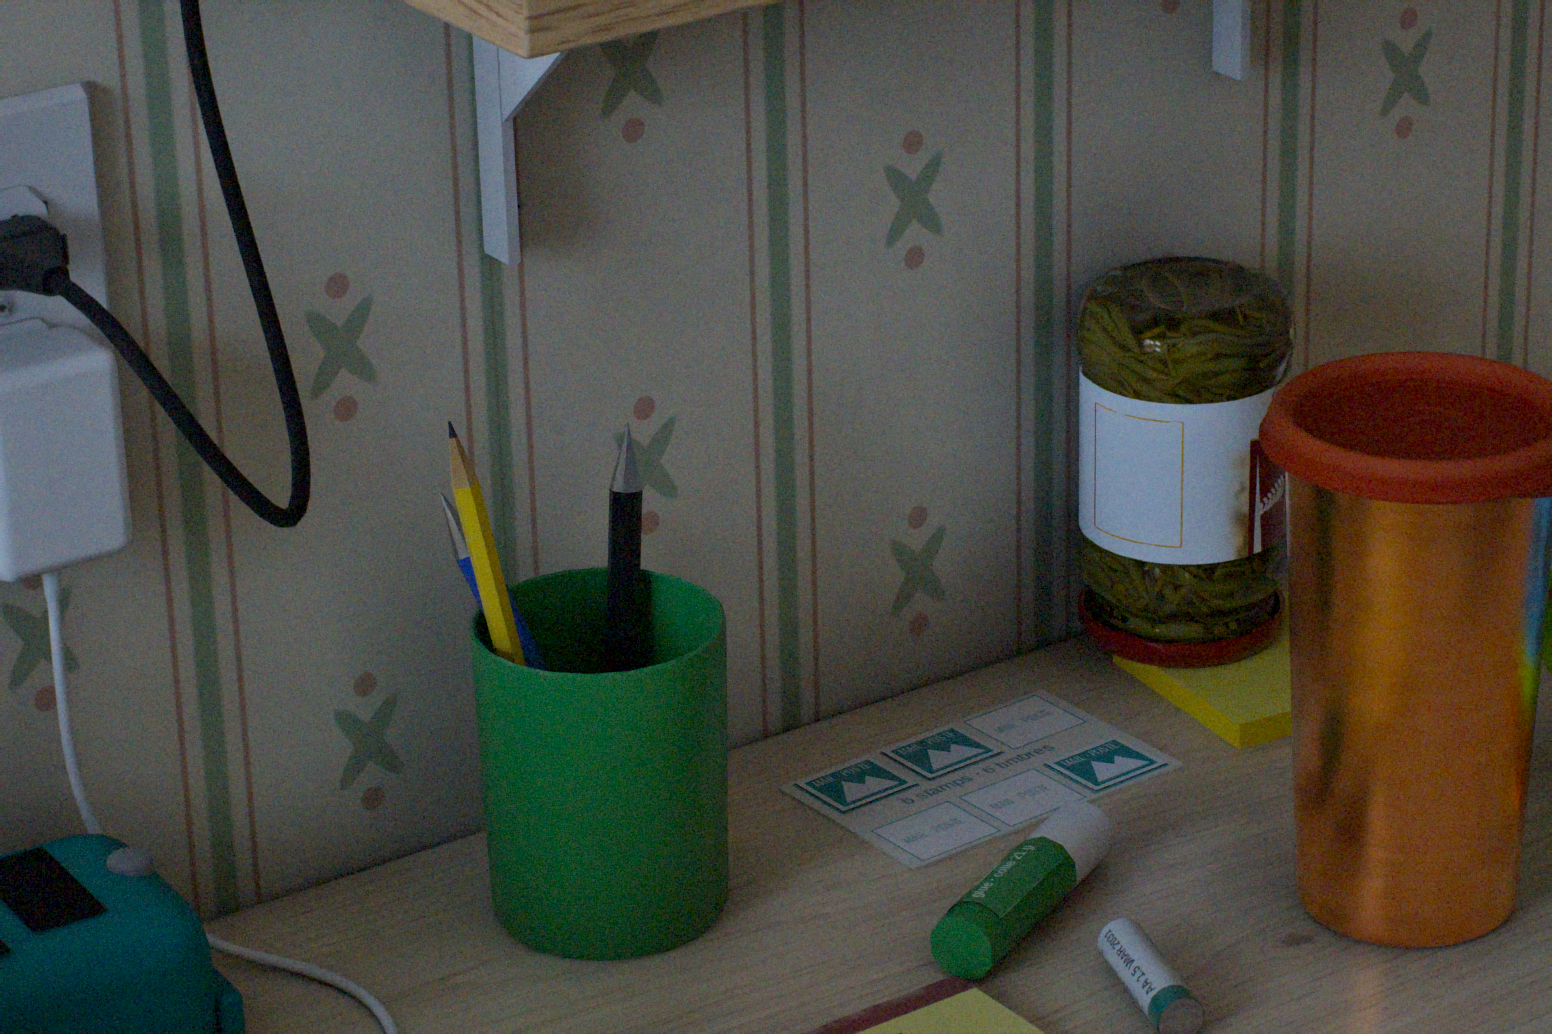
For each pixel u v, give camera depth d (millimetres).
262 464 1278
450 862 1344
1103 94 1414
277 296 1262
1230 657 1433
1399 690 1239
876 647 1437
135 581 1266
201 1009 1208
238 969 1286
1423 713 1241
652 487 1362
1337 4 1459
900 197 1380
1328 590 1239
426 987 1273
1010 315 1422
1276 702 1409
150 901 1202
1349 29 1466
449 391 1307
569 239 1314
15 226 1187
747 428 1376
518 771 1266
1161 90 1428
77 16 1196
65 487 1200
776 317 1368
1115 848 1340
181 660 1284
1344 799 1263
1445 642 1230
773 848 1346
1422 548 1218
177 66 1219
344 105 1254
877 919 1303
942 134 1382
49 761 1270
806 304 1373
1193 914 1301
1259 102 1454
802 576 1409
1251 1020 1243
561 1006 1261
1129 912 1303
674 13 1086
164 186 1229
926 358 1408
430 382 1302
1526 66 1519
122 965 1189
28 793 1269
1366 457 1209
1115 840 1345
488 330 1308
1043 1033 1228
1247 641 1433
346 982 1270
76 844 1234
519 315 1312
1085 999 1256
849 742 1411
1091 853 1311
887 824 1356
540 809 1267
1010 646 1471
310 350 1274
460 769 1356
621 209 1321
